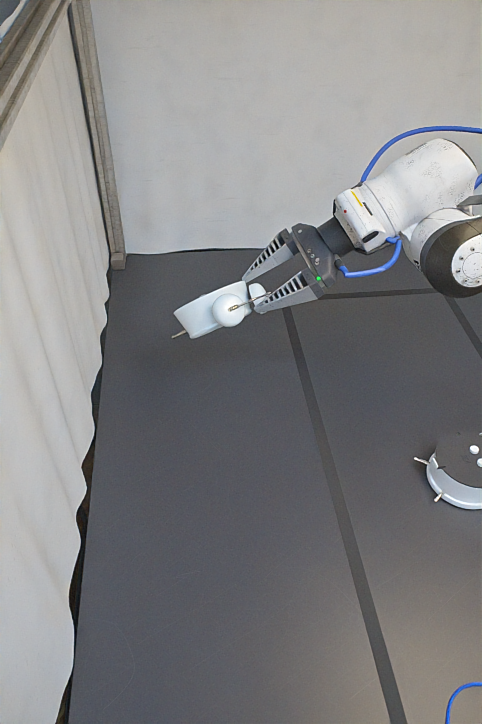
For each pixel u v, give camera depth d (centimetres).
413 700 68.8
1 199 59.4
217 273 133.5
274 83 117.0
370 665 71.7
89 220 111.4
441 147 77.4
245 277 89.7
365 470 93.2
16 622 53.6
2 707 50.5
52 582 67.3
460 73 120.3
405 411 102.6
